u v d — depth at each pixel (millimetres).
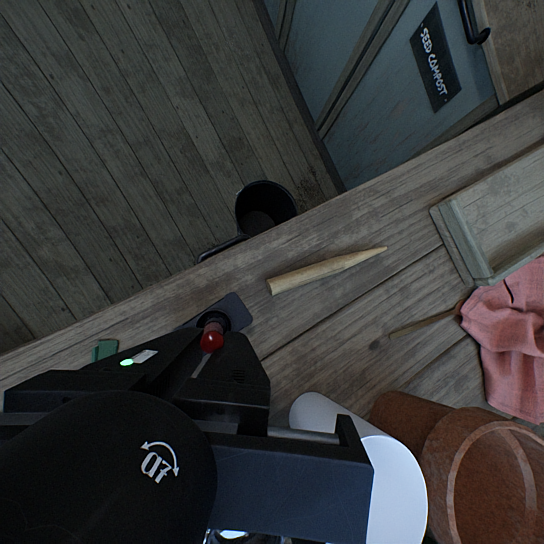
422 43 685
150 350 123
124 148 1029
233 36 1186
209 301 231
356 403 268
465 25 572
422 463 183
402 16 705
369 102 876
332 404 212
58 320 935
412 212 304
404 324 292
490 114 636
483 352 314
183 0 1133
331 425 176
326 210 271
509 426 181
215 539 156
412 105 765
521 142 357
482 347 314
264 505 72
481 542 199
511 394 323
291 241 258
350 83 894
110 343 205
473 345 318
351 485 71
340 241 274
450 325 310
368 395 273
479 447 231
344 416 89
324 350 261
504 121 350
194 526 55
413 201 305
